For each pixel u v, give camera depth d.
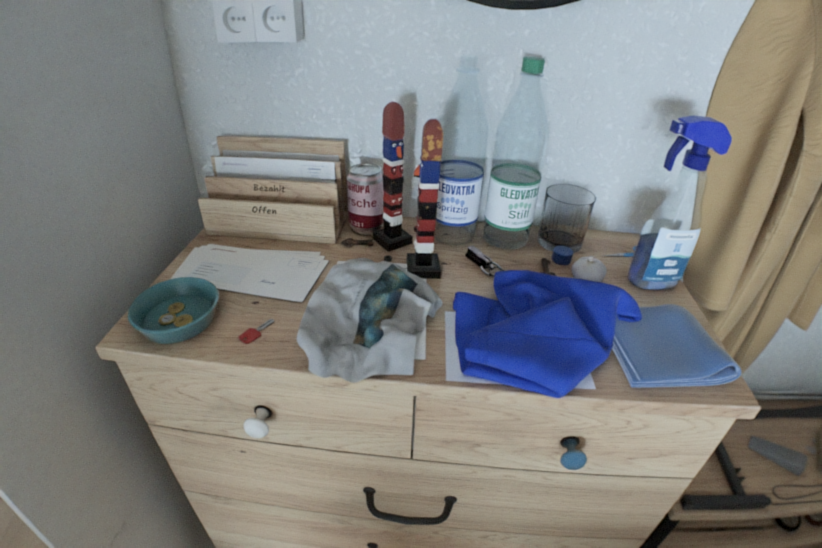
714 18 0.614
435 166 0.598
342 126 0.776
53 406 0.533
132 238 0.683
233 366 0.529
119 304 0.661
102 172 0.601
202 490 0.744
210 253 0.726
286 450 0.638
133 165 0.669
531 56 0.637
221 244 0.757
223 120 0.790
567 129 0.738
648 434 0.542
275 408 0.585
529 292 0.609
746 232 0.680
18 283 0.472
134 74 0.644
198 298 0.623
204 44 0.717
